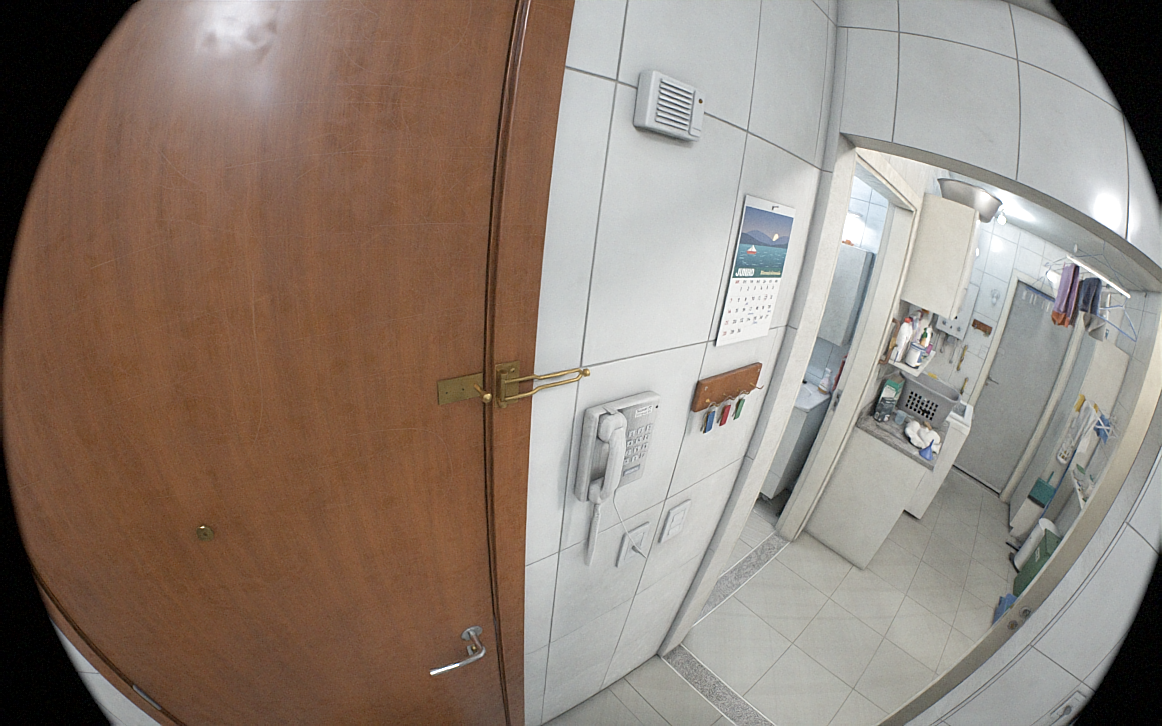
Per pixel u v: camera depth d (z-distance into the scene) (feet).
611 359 2.160
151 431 0.891
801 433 7.974
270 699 1.568
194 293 0.887
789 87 2.116
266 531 1.327
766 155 2.245
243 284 0.995
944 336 10.744
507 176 1.374
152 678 0.933
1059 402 7.387
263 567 1.358
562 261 1.727
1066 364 7.043
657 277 2.113
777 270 2.804
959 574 6.793
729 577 7.154
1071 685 0.926
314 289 1.163
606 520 2.810
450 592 2.166
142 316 0.773
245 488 1.216
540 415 2.022
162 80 0.502
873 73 2.101
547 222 1.602
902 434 6.858
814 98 2.324
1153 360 1.075
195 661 1.162
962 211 4.721
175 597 1.057
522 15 1.109
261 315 1.073
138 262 0.706
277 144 0.884
